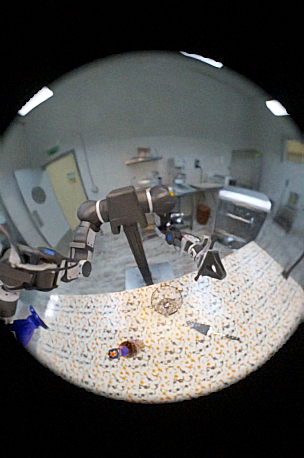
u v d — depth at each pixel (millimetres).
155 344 224
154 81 753
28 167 935
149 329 280
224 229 1352
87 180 1666
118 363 152
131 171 1802
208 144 1715
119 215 340
